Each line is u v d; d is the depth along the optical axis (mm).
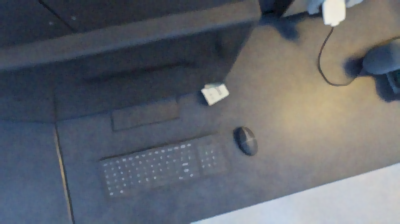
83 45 222
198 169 617
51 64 230
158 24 225
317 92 666
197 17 227
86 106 454
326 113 658
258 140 646
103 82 325
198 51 285
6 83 254
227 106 659
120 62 265
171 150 617
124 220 612
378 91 668
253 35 690
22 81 258
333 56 682
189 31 227
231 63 372
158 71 330
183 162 617
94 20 509
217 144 622
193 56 299
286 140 646
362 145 646
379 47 632
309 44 687
